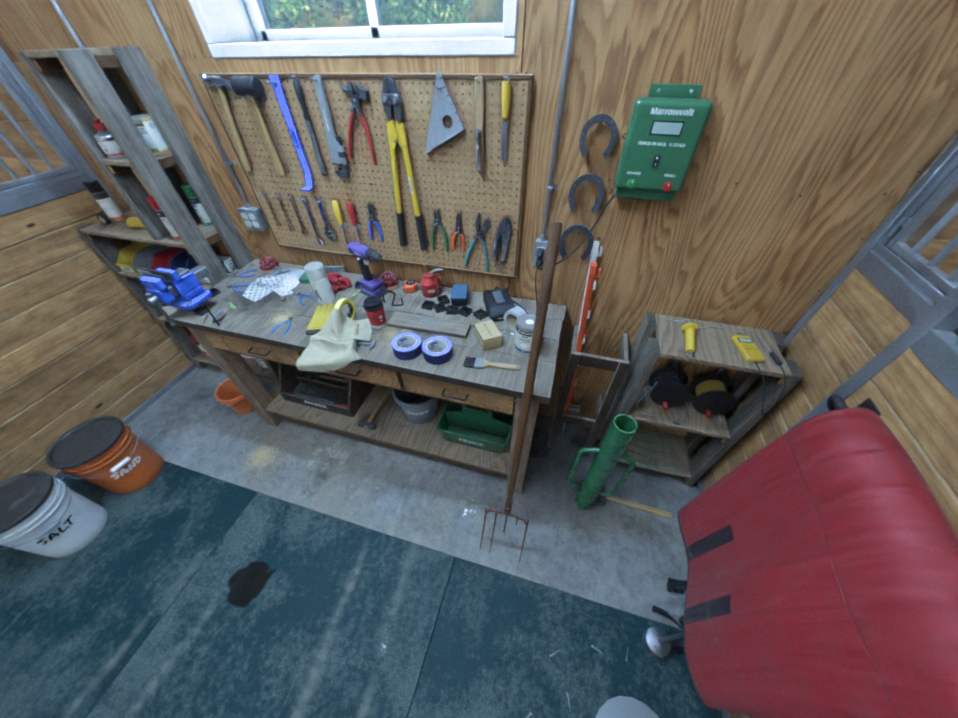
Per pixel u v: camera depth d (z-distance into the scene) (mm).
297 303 1592
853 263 1115
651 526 1706
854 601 650
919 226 955
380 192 1410
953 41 767
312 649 1380
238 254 1850
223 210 1724
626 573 1560
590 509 1771
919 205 943
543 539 1670
